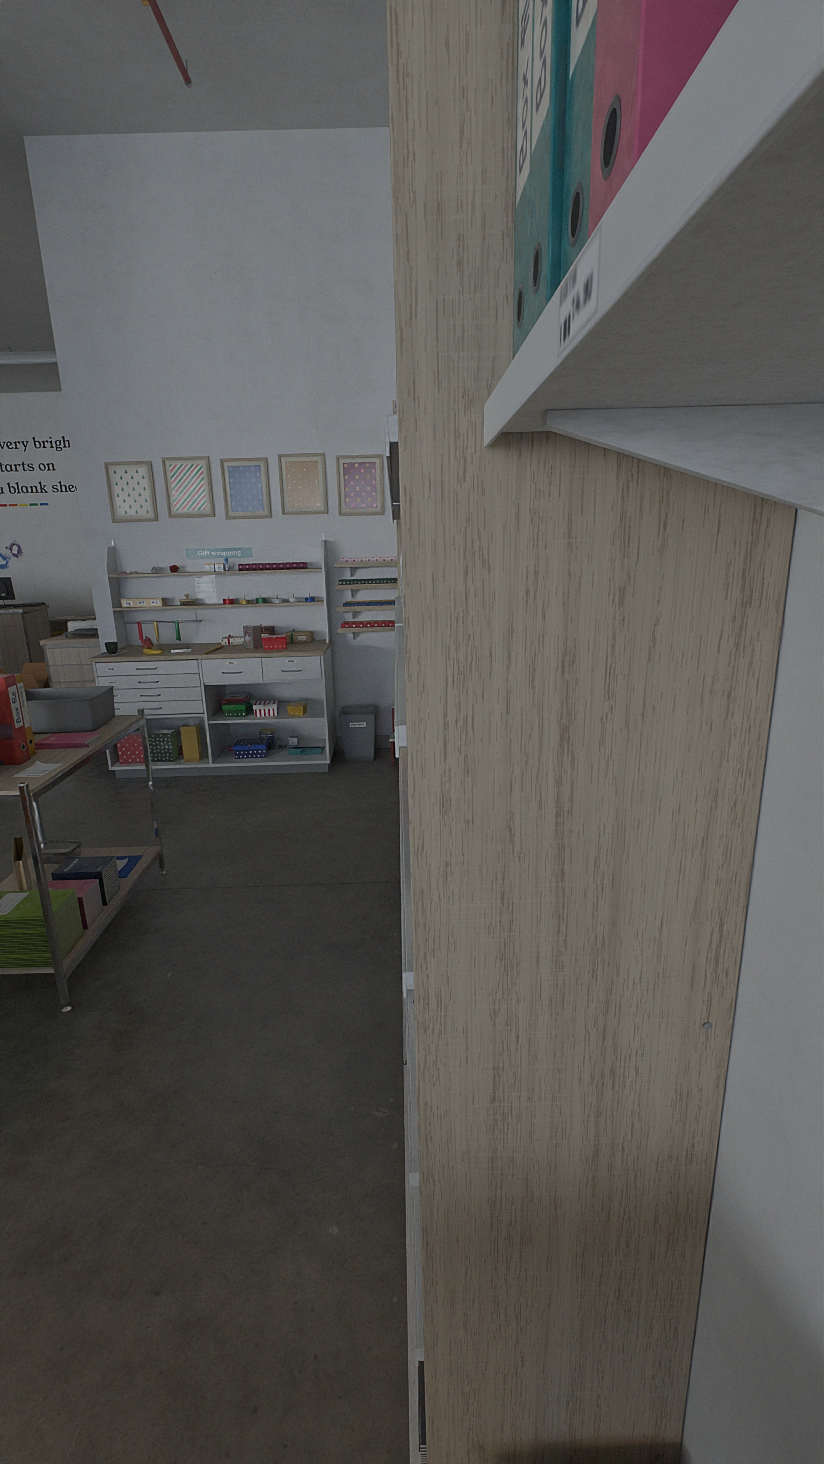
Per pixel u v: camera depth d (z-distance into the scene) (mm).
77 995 2533
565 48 398
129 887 3014
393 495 1304
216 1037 2293
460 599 646
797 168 182
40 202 4482
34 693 3162
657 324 311
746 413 507
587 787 700
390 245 4576
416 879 726
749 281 262
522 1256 875
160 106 4128
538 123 441
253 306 4664
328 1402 1304
